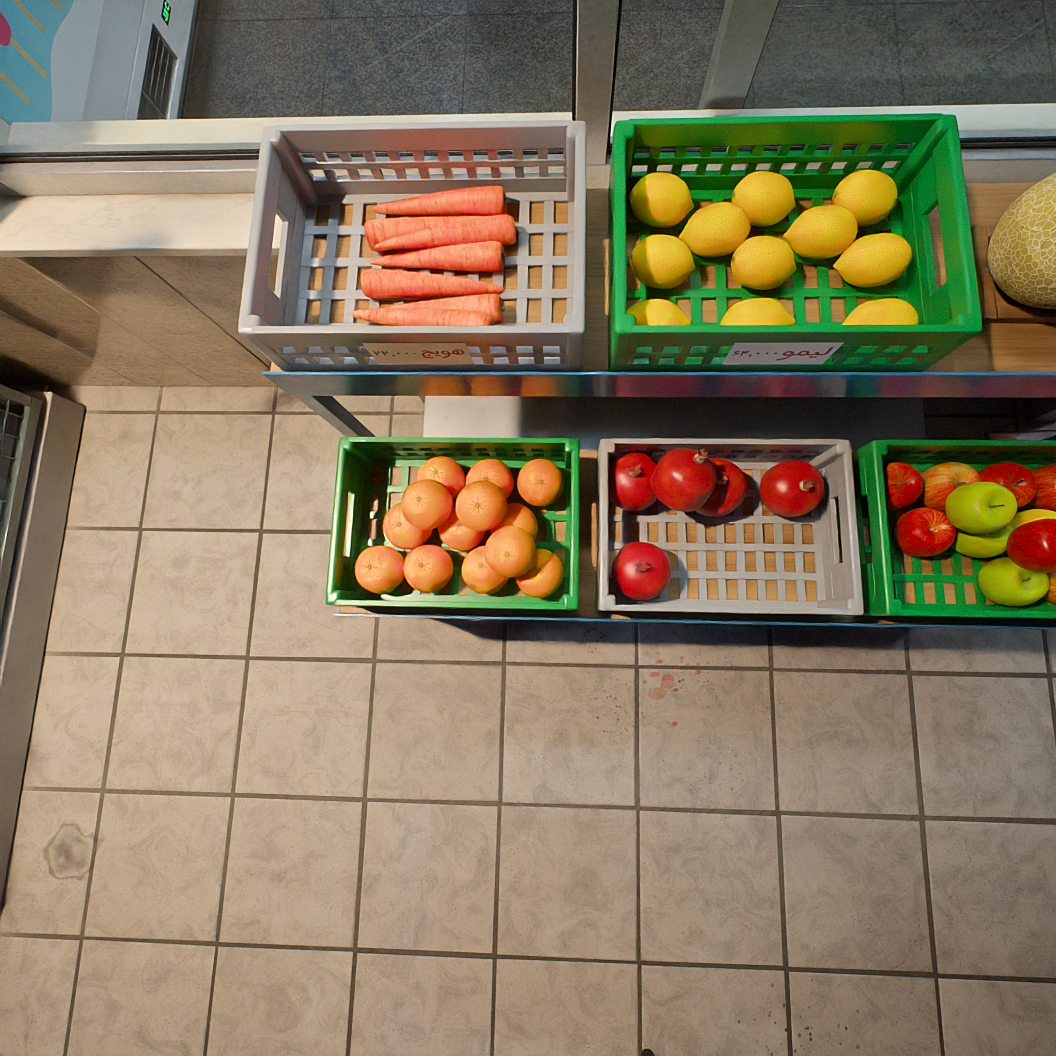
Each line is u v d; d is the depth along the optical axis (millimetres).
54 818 1258
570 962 1171
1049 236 548
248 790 1252
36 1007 1192
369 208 698
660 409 1250
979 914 1158
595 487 892
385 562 810
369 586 813
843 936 1160
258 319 569
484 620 1299
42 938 1217
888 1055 1120
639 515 876
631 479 806
